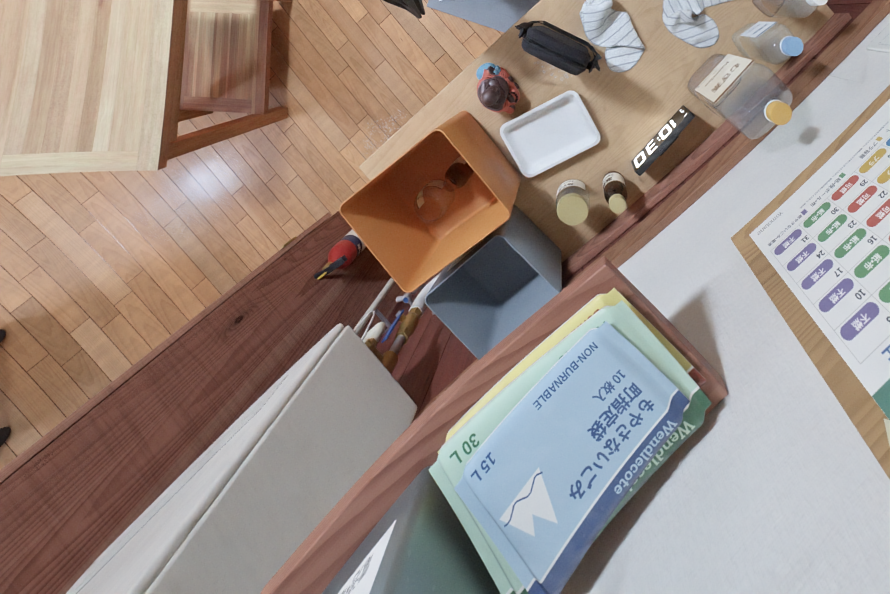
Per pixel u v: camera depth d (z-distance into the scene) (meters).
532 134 0.837
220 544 0.492
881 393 0.298
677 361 0.371
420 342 1.042
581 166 0.838
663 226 0.705
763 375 0.370
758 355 0.388
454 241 0.751
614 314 0.359
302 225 1.672
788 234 0.478
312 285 1.348
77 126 1.146
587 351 0.342
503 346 0.383
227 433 0.677
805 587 0.271
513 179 0.781
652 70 0.845
